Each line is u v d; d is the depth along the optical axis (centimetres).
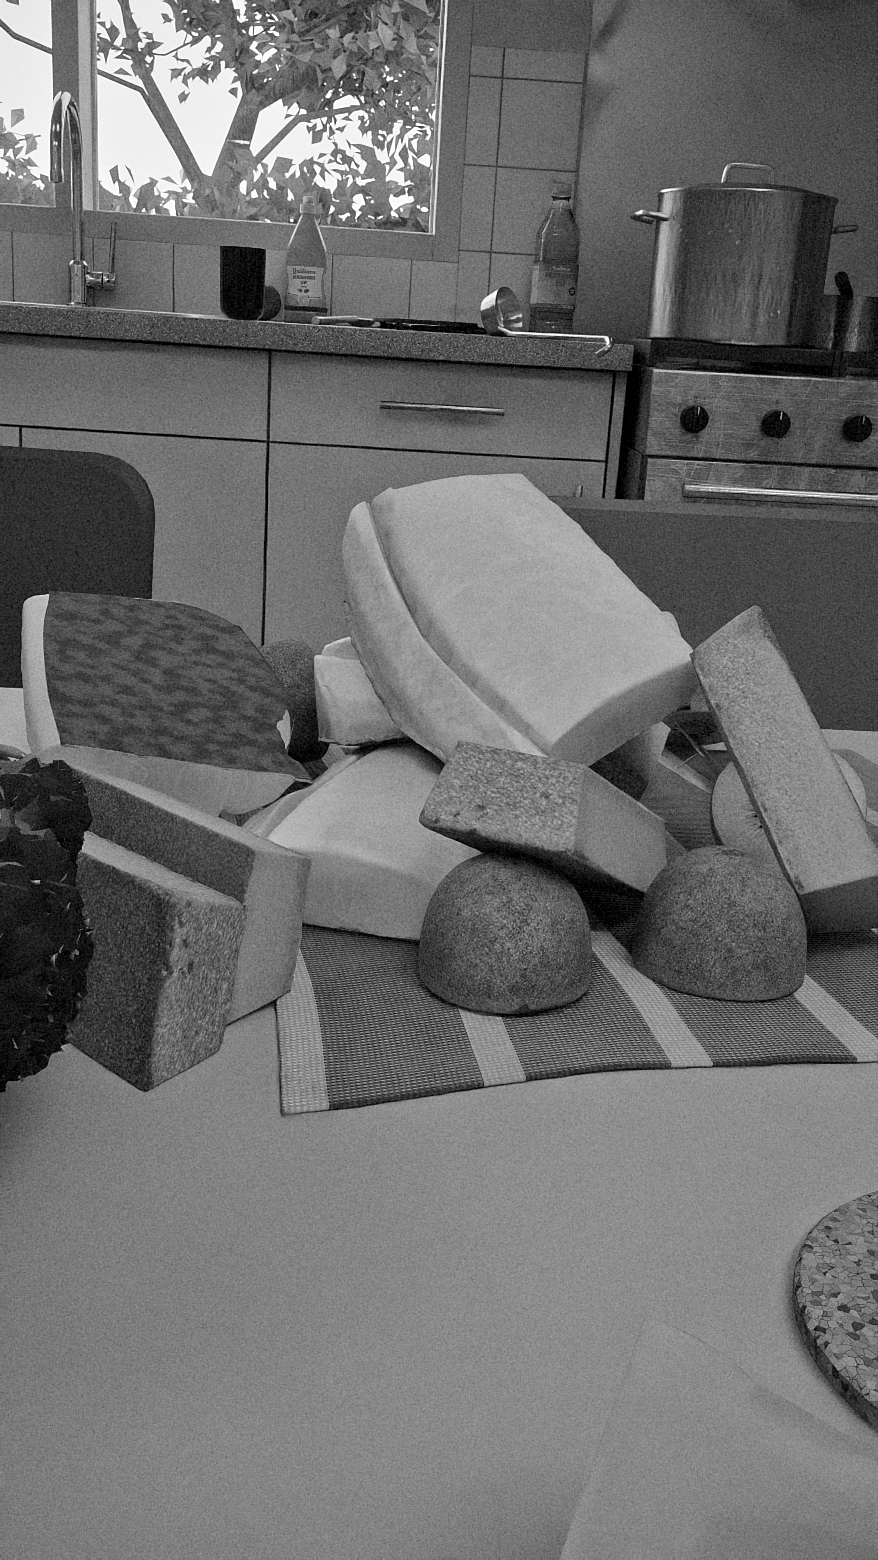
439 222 292.6
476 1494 24.3
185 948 35.8
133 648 56.2
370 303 296.2
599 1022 40.9
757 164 239.0
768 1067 39.2
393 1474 24.6
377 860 44.8
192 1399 26.0
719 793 50.1
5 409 244.4
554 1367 27.3
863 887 43.9
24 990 24.4
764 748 46.1
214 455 247.6
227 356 243.1
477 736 49.5
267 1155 33.6
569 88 286.3
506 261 294.8
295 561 253.0
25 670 53.5
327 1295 28.9
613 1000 42.2
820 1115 36.9
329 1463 24.7
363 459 248.5
